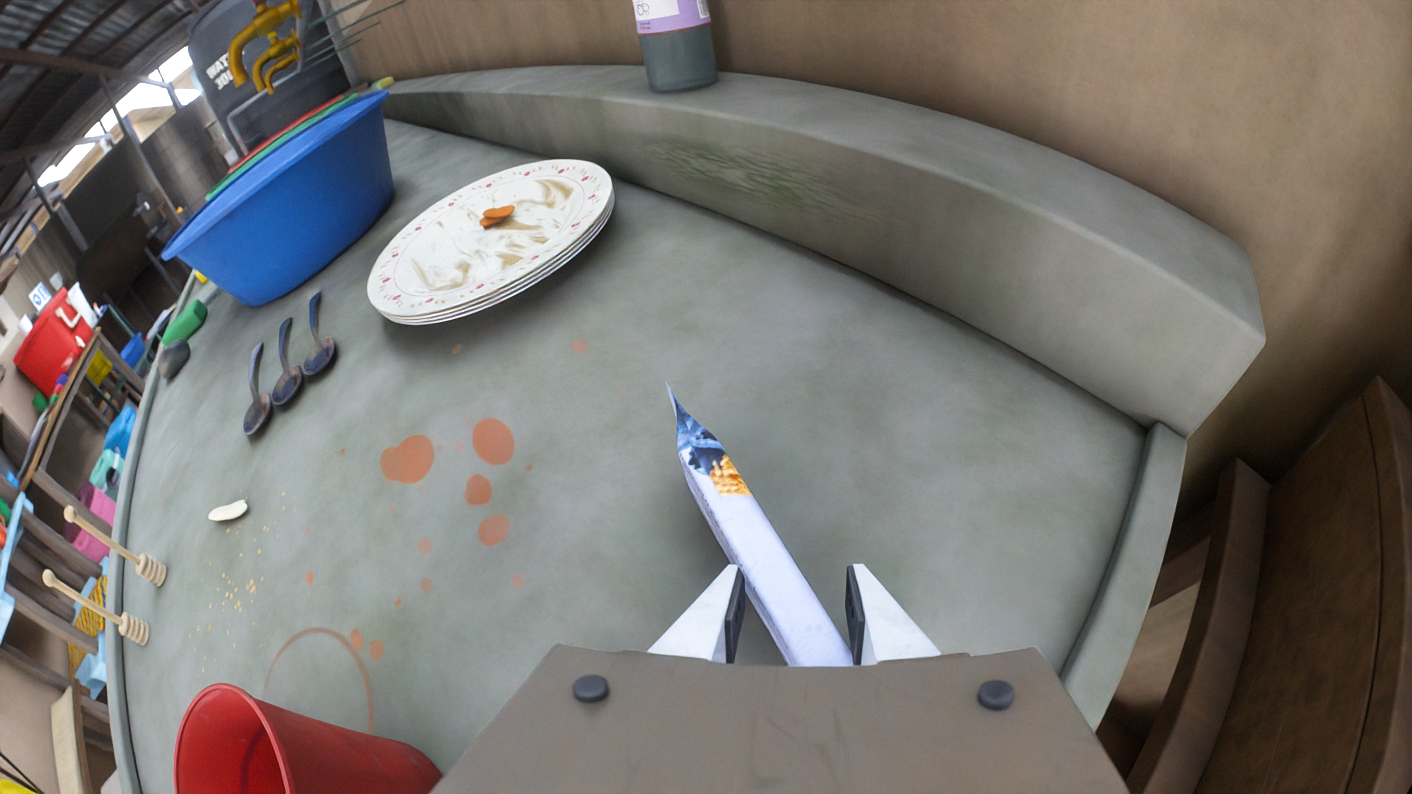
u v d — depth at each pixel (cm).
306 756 8.0
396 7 87.9
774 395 24.7
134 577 20.8
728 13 35.2
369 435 27.3
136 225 187.0
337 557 21.5
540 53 59.8
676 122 33.3
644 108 34.8
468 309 29.4
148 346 158.7
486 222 38.7
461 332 32.6
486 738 5.4
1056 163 20.9
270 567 21.3
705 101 31.9
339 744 10.0
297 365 33.3
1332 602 6.7
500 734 5.5
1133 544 14.4
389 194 54.2
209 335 46.0
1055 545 16.7
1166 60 14.0
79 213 152.9
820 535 19.4
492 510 22.5
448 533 21.9
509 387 28.1
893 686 6.2
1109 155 20.7
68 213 133.0
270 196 35.6
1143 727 43.0
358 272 43.9
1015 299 22.0
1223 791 7.0
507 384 28.3
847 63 31.2
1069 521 17.2
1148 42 14.2
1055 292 19.7
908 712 5.6
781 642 12.8
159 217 219.5
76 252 162.4
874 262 28.4
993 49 22.4
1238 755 7.7
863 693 6.2
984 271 22.6
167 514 25.2
